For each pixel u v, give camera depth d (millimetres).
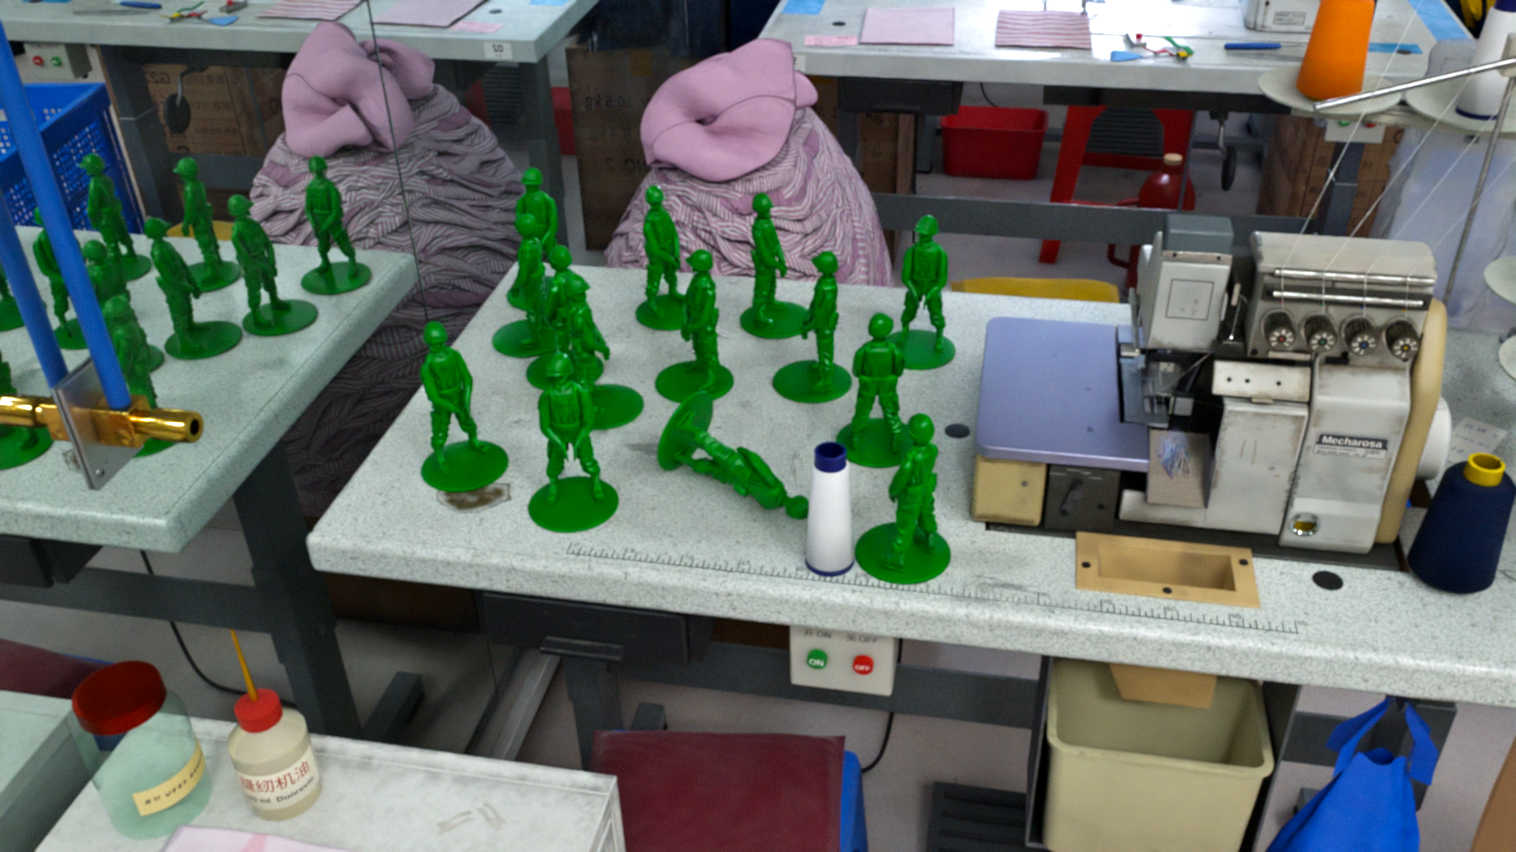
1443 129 1302
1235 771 1119
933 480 1067
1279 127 3090
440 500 1205
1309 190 2918
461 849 906
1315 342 1014
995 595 1080
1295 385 1051
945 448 1255
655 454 1258
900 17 2367
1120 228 2672
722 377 1364
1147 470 1087
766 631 2024
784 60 1745
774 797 1259
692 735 1328
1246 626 1043
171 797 905
